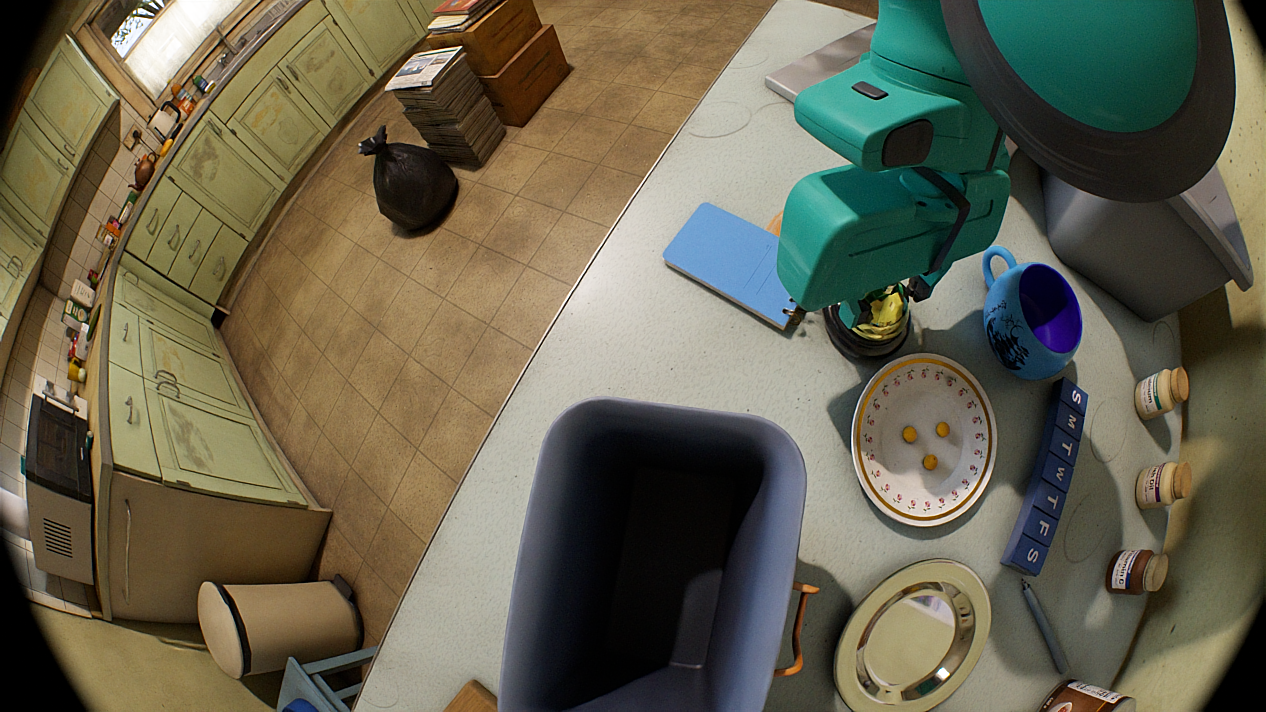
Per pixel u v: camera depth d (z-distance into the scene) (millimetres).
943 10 81
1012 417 281
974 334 317
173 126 999
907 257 237
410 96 1272
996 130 146
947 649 218
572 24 1945
